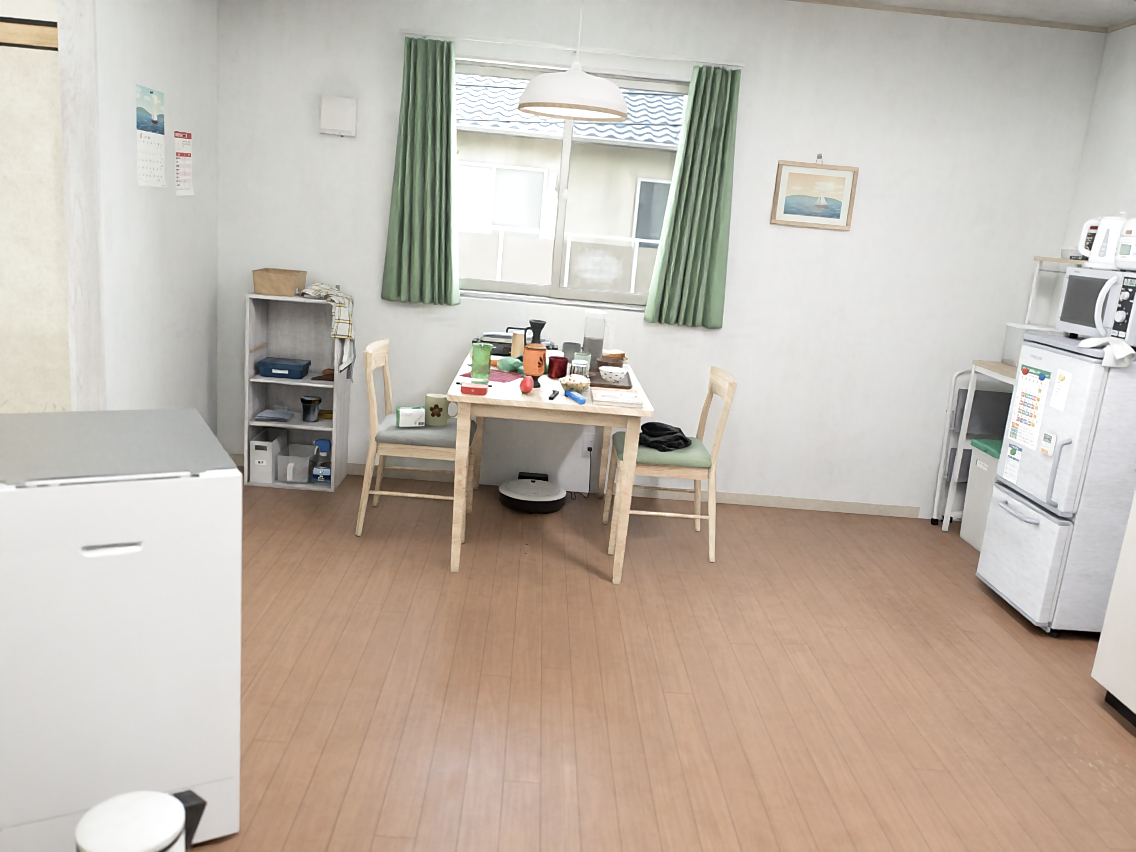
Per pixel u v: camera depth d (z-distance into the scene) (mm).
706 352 4442
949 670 3010
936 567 3968
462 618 3067
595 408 3253
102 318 3183
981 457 4241
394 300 4287
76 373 3218
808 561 3900
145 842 1516
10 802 1685
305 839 1956
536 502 4145
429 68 3981
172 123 3657
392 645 2839
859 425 4545
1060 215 4334
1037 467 3376
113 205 3214
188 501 1717
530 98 3413
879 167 4262
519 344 4007
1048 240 4360
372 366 3768
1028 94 4204
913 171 4270
